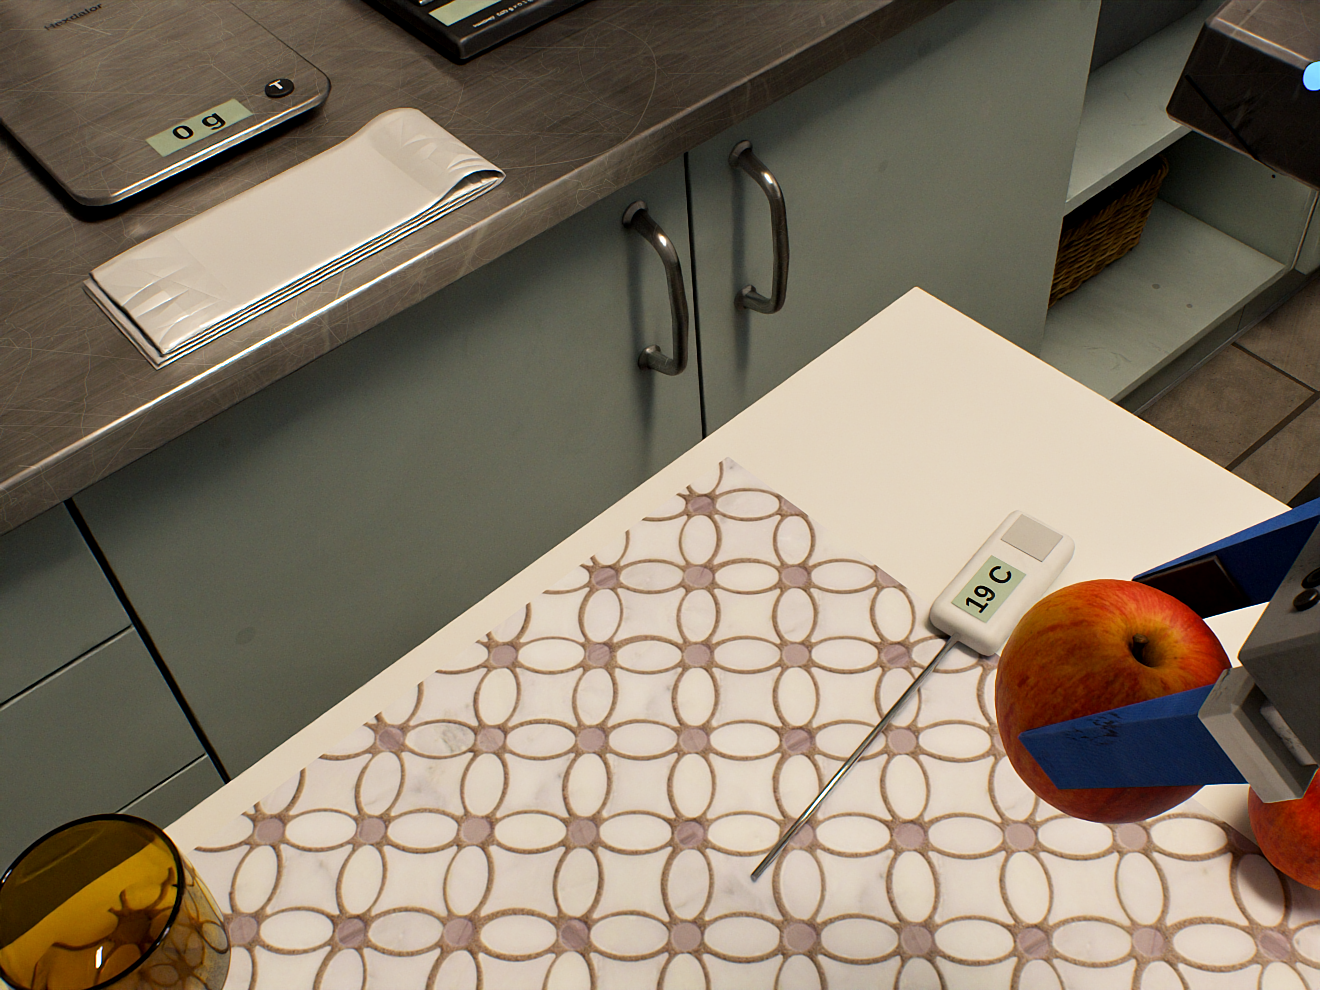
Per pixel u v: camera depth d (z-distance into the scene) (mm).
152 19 953
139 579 854
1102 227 1770
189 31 940
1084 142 1460
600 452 1080
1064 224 1921
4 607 801
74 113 886
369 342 867
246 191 835
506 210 825
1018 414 819
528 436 1015
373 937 636
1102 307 1820
